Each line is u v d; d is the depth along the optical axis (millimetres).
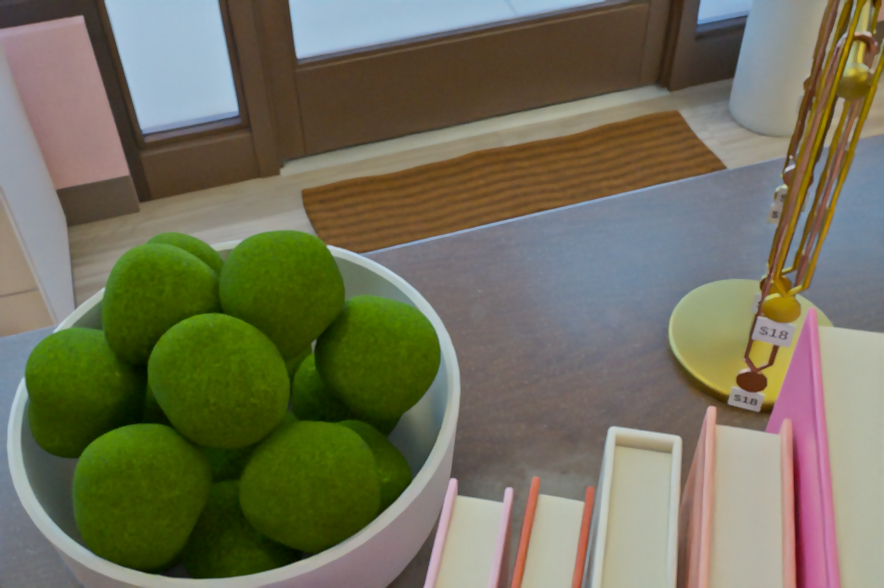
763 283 566
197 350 439
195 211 2151
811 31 2099
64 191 2058
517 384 638
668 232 736
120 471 434
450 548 331
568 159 2241
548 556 325
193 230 2108
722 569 287
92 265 2039
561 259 718
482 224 2094
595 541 314
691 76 2417
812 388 306
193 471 449
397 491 513
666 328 669
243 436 447
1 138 1534
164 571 523
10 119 1659
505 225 745
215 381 435
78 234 2106
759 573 286
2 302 1559
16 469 482
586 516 330
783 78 2186
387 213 2125
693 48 2360
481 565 326
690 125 2331
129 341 467
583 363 649
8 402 636
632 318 676
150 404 537
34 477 500
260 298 459
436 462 482
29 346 669
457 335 669
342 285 492
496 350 659
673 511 315
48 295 1610
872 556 267
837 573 259
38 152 1882
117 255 2058
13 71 1856
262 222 2121
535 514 336
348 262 585
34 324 1608
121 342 468
